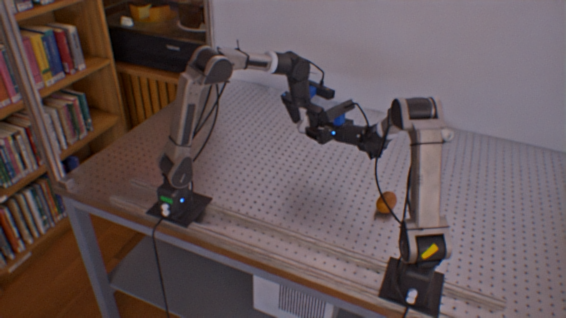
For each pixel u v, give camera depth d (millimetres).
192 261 1645
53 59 1763
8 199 1762
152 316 1704
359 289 962
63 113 1878
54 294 1774
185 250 1690
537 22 1323
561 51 1337
